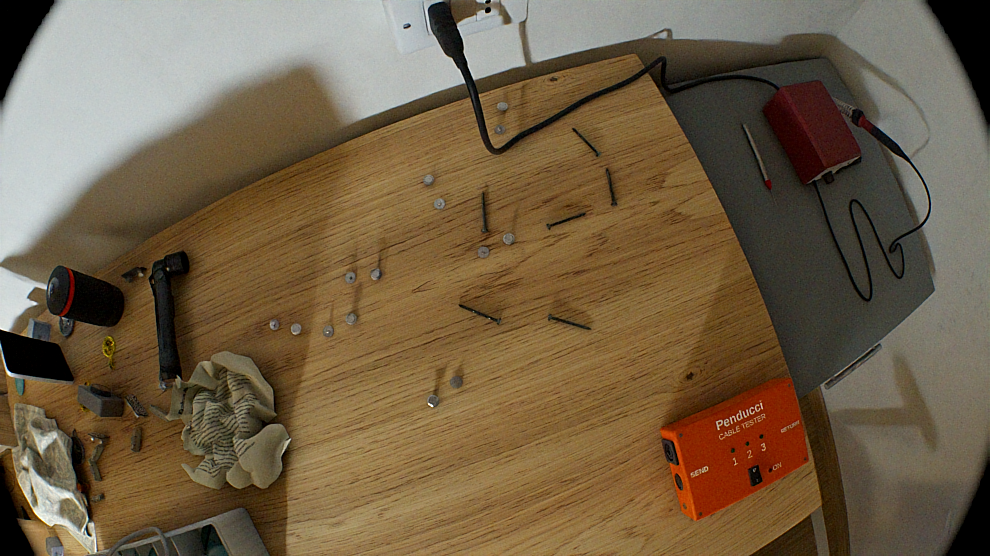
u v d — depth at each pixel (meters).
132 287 0.491
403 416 0.463
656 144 0.515
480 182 0.507
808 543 1.100
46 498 0.383
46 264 0.434
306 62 0.399
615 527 0.439
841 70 0.682
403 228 0.498
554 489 0.448
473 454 0.455
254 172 0.535
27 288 0.440
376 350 0.475
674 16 0.516
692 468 0.409
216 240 0.500
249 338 0.478
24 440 0.411
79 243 0.452
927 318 0.653
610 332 0.476
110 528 0.429
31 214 0.334
